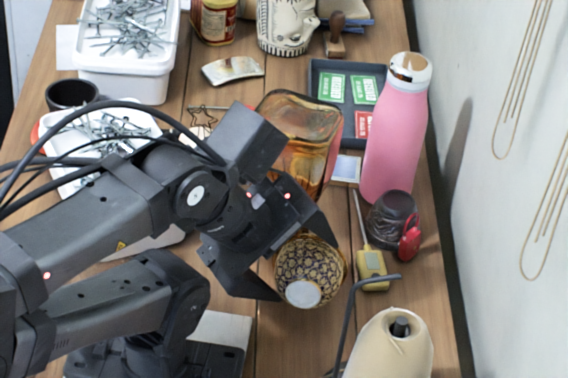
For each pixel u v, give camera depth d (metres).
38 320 0.893
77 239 0.871
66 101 1.471
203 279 1.057
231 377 1.122
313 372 1.170
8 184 0.859
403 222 1.311
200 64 1.613
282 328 1.216
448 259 1.439
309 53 1.666
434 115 1.614
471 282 1.298
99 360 1.123
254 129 1.003
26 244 0.858
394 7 1.801
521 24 1.158
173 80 1.574
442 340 1.225
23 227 0.874
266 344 1.195
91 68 1.461
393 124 1.299
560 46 1.013
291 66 1.633
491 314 1.193
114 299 0.970
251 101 1.552
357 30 1.712
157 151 0.953
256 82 1.590
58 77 1.552
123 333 0.988
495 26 1.274
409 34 1.905
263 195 1.060
